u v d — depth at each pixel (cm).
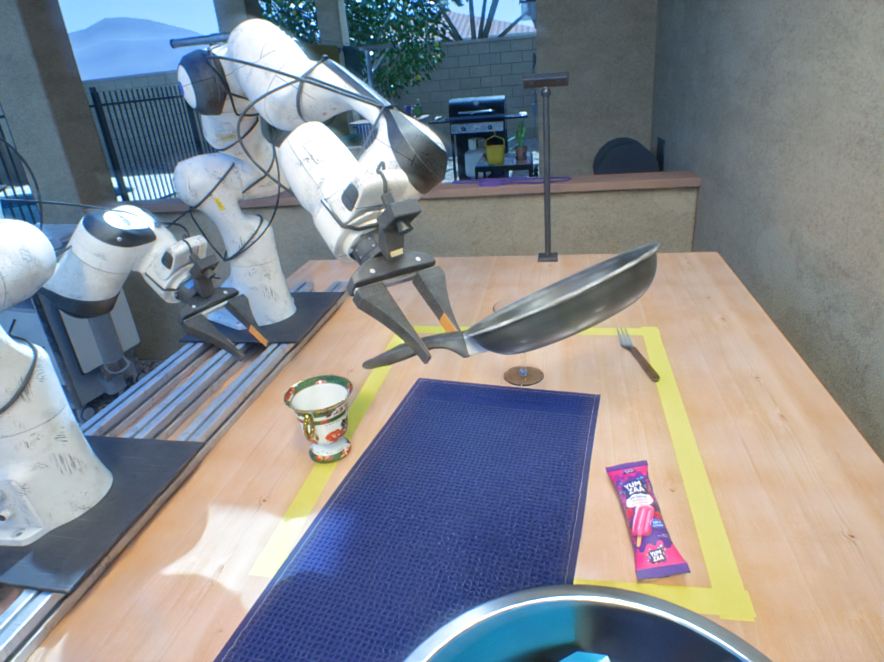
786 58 152.9
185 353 123.4
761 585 63.6
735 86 195.3
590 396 102.0
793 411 93.3
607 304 46.8
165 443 91.1
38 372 71.3
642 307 136.4
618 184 247.7
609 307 47.2
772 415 92.8
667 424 93.0
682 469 82.6
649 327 126.2
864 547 67.0
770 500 75.5
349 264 185.9
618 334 120.8
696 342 118.0
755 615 60.2
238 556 74.0
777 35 158.4
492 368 114.9
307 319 133.9
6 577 67.1
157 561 74.1
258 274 129.4
